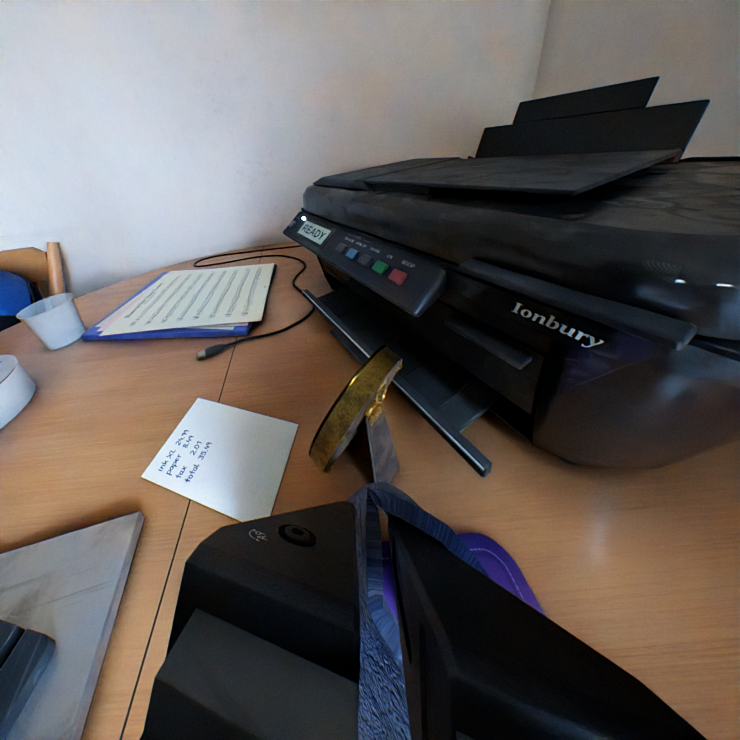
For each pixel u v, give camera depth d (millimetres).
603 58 507
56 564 177
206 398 297
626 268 114
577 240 129
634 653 126
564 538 163
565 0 559
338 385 289
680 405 124
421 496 192
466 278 183
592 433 155
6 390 305
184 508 205
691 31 395
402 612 54
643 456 153
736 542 153
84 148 684
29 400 330
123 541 183
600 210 148
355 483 204
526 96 662
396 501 68
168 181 722
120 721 128
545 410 168
